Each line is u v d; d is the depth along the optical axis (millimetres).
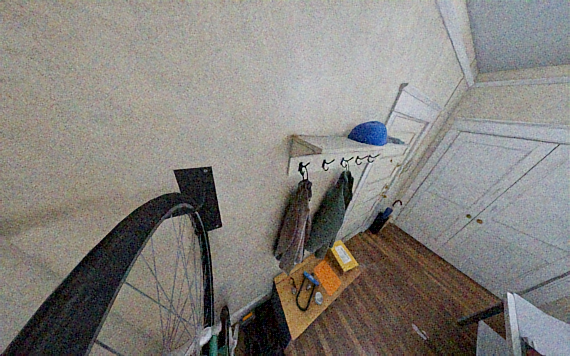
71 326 84
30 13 193
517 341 796
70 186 290
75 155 274
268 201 655
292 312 931
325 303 1001
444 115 1624
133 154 320
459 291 1594
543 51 1044
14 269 283
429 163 1980
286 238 690
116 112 276
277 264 1062
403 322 1270
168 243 476
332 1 393
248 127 435
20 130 230
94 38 227
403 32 605
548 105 1231
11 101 215
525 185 1366
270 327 1044
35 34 201
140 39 251
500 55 1169
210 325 441
